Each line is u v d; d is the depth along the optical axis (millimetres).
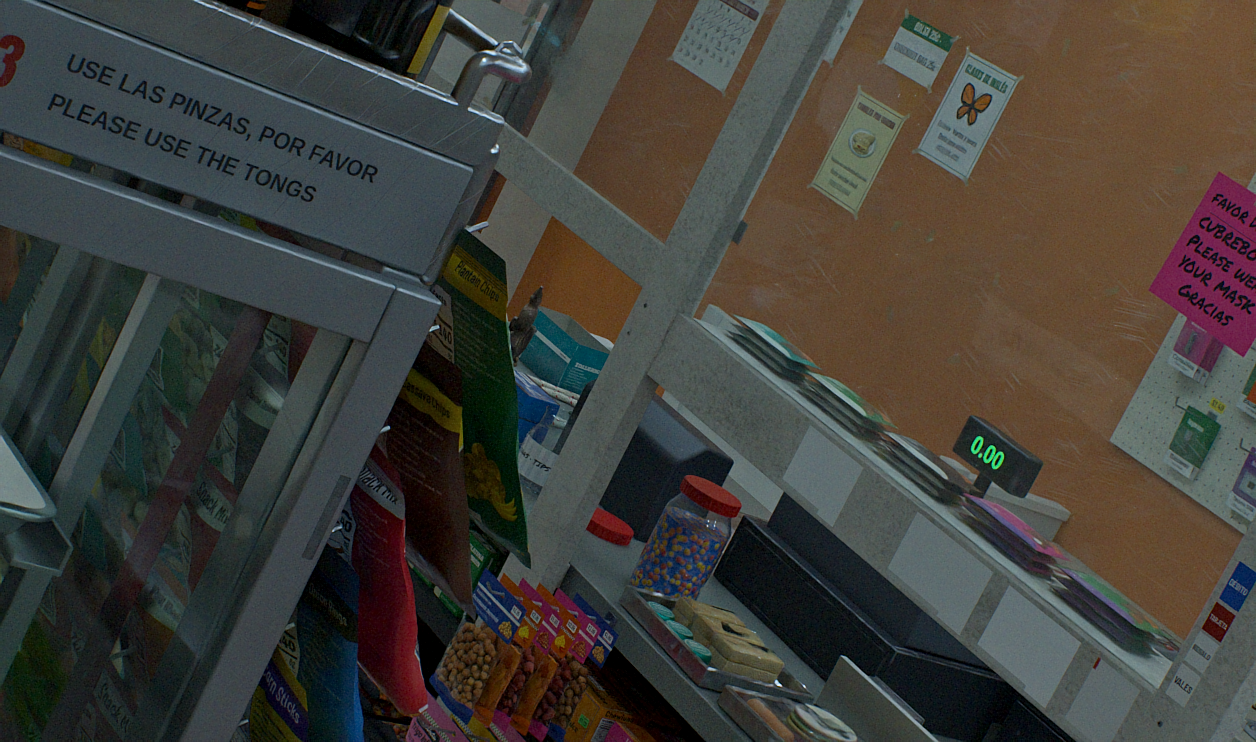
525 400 3856
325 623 1418
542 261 7630
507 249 7626
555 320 4670
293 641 1457
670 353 3443
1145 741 2660
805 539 3763
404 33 1327
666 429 3898
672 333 3451
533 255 7674
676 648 3364
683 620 3489
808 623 3668
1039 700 2789
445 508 1406
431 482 1405
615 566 3652
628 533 3779
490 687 3358
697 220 3466
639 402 3486
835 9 3373
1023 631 2832
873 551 3047
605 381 3532
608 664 3705
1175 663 2656
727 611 3554
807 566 3724
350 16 1317
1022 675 2816
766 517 4380
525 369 4559
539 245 7663
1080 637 2768
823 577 3708
